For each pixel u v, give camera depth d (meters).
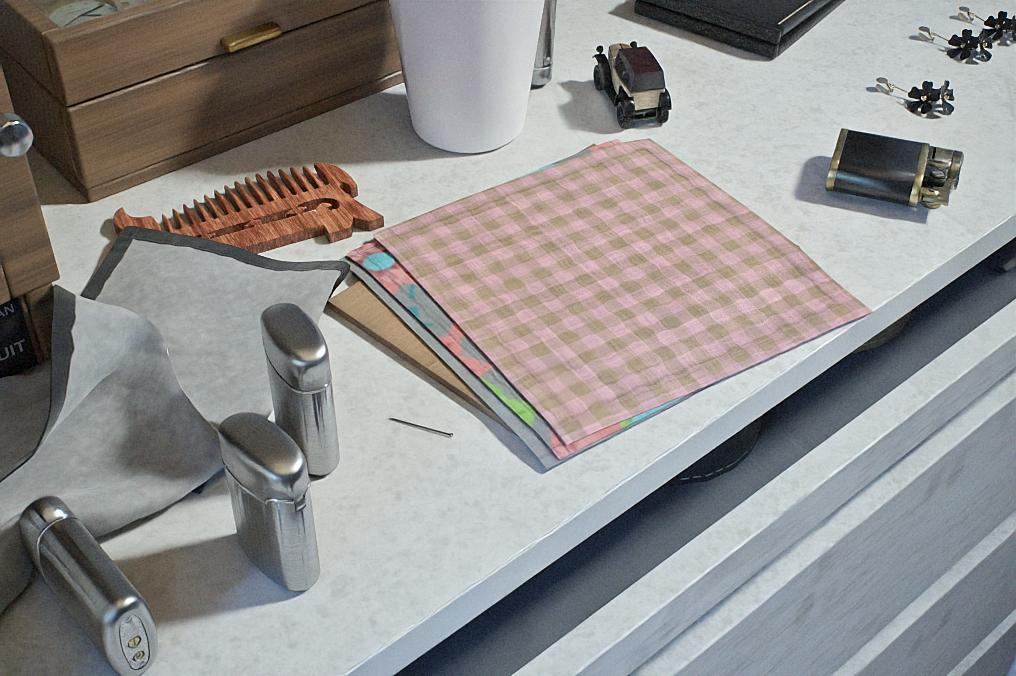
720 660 0.667
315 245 0.604
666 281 0.574
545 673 0.552
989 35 0.762
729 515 0.620
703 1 0.753
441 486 0.490
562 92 0.712
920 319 0.757
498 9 0.602
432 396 0.528
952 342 0.742
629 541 0.628
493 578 0.461
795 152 0.669
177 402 0.493
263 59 0.648
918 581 0.848
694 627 0.653
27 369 0.530
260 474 0.414
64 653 0.432
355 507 0.482
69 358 0.490
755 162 0.661
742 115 0.696
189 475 0.477
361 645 0.436
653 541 0.628
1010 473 0.867
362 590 0.453
